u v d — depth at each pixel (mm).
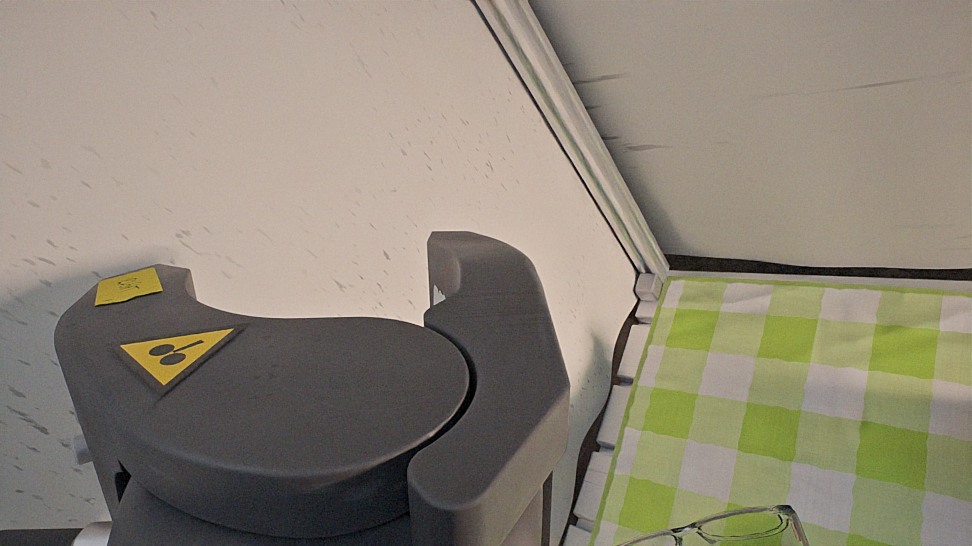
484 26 379
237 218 260
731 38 351
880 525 376
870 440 404
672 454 467
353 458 77
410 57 339
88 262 220
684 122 425
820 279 486
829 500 397
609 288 531
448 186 360
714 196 478
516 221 420
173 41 241
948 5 293
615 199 481
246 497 77
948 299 428
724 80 378
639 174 494
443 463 76
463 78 374
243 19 261
